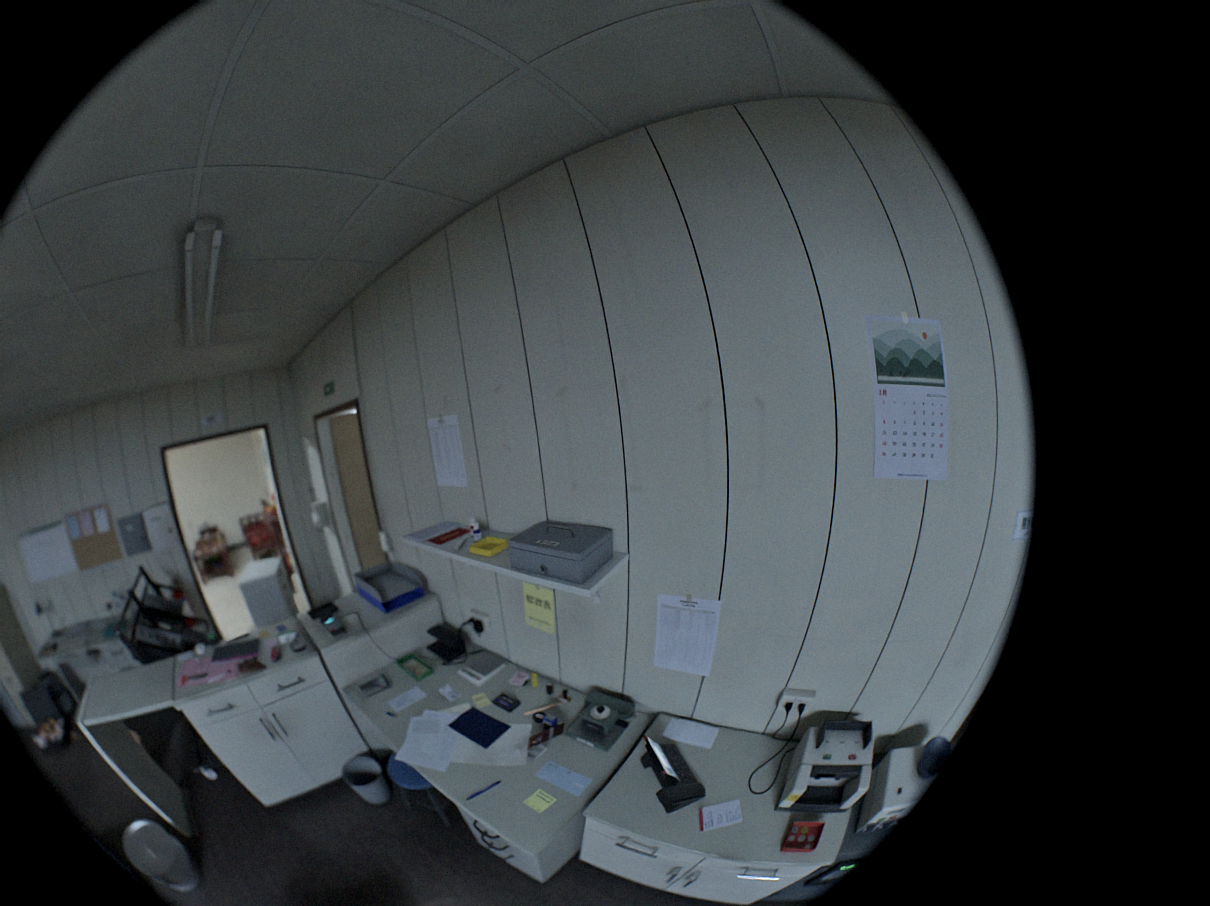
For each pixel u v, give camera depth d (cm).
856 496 49.6
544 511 121.9
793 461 62.1
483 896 61.7
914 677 25.8
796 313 53.6
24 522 94.9
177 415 238.9
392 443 186.1
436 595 188.4
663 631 95.3
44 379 76.0
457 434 146.2
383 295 167.0
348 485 299.7
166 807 51.9
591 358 97.3
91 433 168.1
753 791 46.2
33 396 77.6
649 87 43.1
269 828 83.4
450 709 124.1
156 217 50.8
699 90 38.5
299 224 94.8
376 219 107.9
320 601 343.0
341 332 210.5
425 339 148.9
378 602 169.8
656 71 36.2
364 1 14.8
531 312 108.0
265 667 116.8
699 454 80.5
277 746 111.9
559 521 118.1
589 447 104.4
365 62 33.2
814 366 53.6
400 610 170.5
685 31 18.9
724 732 75.6
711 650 83.3
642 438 91.5
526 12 23.0
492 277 115.6
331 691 138.2
